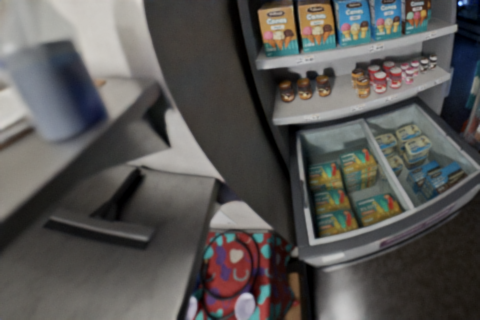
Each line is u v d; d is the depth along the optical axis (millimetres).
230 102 478
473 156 623
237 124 477
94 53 157
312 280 351
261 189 437
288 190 742
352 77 895
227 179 285
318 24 702
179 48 288
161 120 217
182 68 284
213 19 478
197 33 374
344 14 724
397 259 456
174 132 227
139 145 150
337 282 345
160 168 216
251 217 309
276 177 649
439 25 905
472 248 394
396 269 394
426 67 958
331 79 1013
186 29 327
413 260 430
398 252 502
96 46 159
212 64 424
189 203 170
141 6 193
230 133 408
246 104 612
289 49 684
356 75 874
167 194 166
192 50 338
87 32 149
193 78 316
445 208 427
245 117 563
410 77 873
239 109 531
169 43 257
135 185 147
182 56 294
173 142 227
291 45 683
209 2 462
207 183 235
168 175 212
